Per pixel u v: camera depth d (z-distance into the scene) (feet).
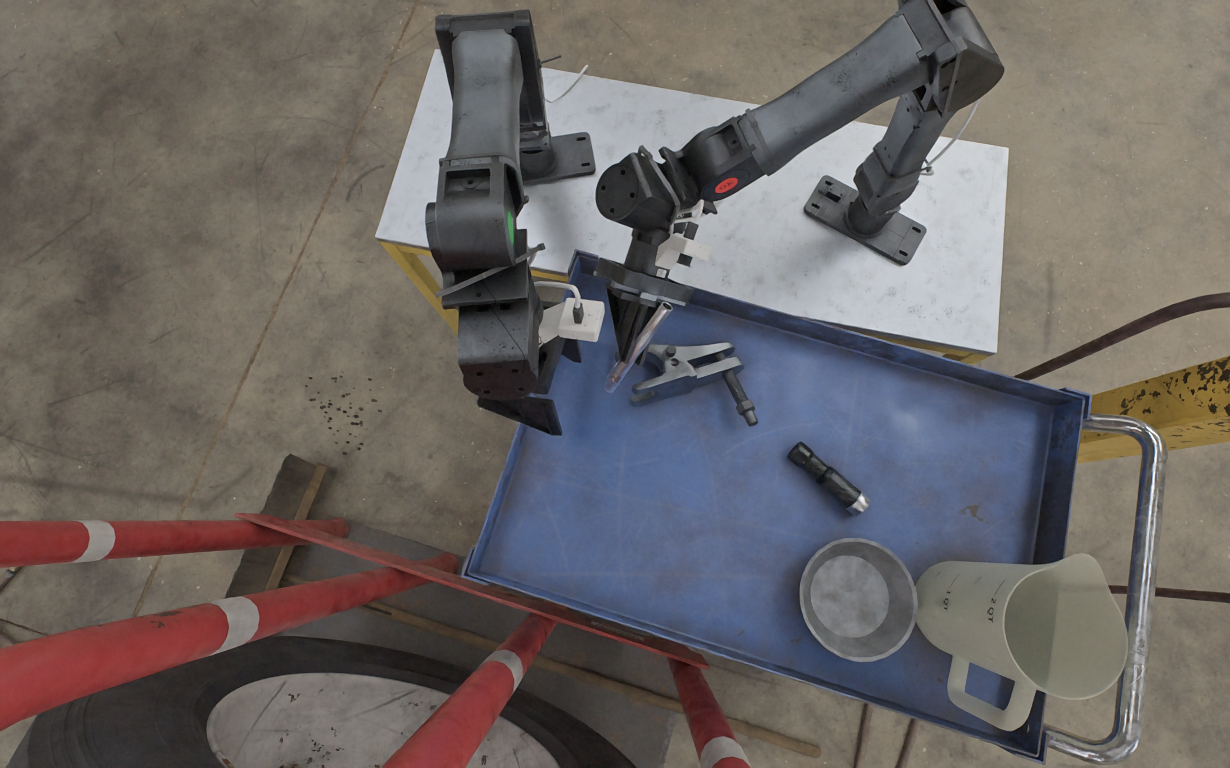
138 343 5.703
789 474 2.749
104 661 1.681
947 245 3.191
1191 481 5.434
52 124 6.241
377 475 5.426
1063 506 2.575
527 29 1.804
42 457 5.454
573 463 2.758
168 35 6.495
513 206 1.636
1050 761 4.912
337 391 5.602
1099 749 2.260
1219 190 6.104
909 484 2.740
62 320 5.753
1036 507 2.718
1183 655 5.099
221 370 5.645
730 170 2.079
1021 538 2.687
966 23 1.920
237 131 6.228
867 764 4.904
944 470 2.755
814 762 4.906
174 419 5.537
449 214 1.444
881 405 2.824
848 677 2.554
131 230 5.969
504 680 2.454
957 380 2.851
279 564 5.030
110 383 5.613
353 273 5.872
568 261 3.164
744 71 6.411
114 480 5.409
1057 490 2.640
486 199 1.458
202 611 2.133
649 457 2.765
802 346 2.889
